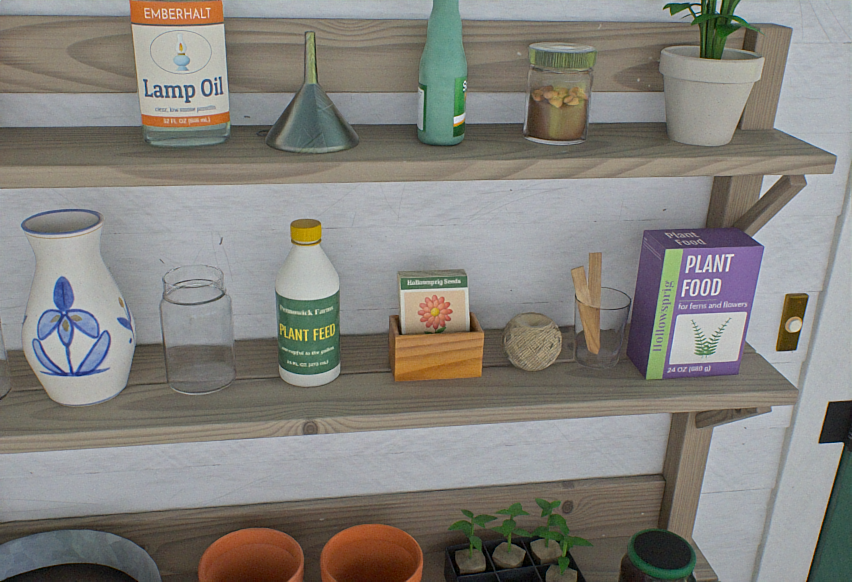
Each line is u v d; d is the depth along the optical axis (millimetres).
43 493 1147
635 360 1053
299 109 881
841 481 1329
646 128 1020
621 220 1107
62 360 888
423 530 1237
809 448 1305
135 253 1031
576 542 1123
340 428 937
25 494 1143
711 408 1004
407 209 1057
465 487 1249
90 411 928
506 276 1118
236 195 1018
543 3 981
